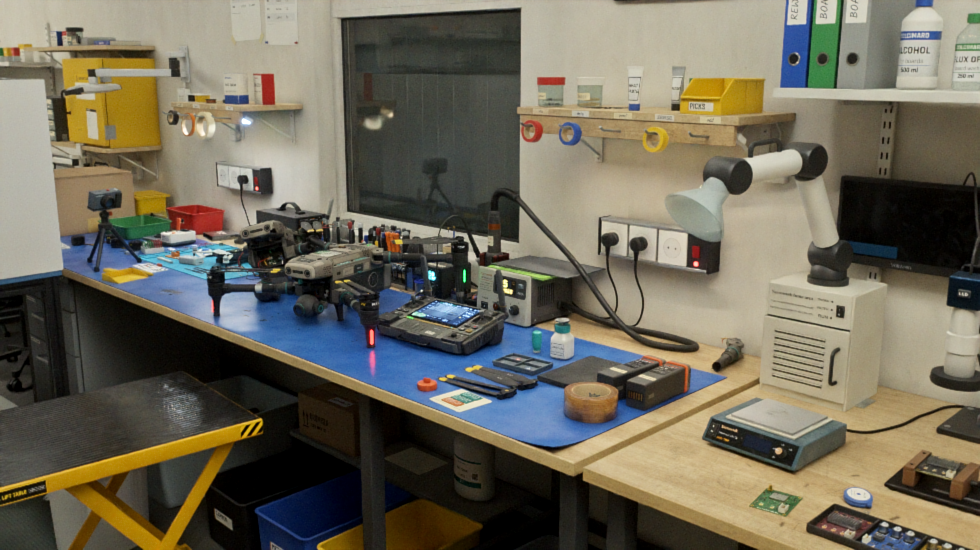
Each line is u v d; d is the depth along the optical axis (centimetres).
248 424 214.6
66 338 334.4
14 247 291.7
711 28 219.5
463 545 252.4
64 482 189.4
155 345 352.2
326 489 283.9
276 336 239.0
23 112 287.5
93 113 408.8
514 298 248.5
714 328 231.9
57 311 306.3
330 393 317.0
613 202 247.8
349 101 339.0
